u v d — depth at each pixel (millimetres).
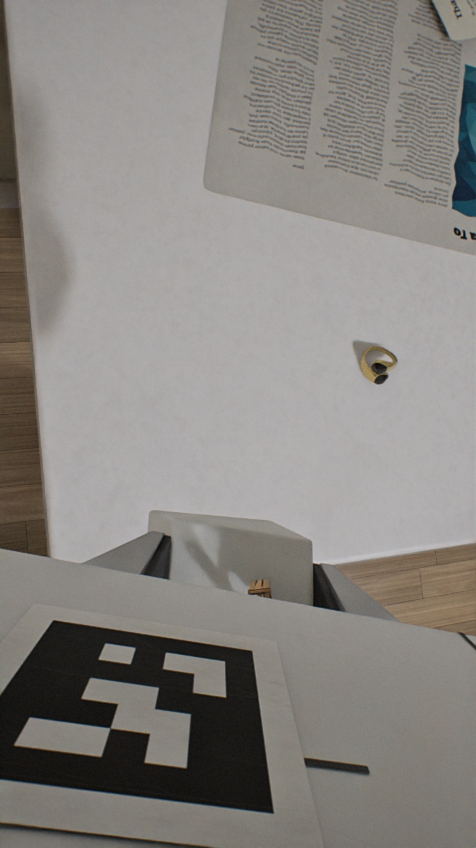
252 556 128
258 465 298
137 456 283
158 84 298
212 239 300
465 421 331
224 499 292
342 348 314
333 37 325
